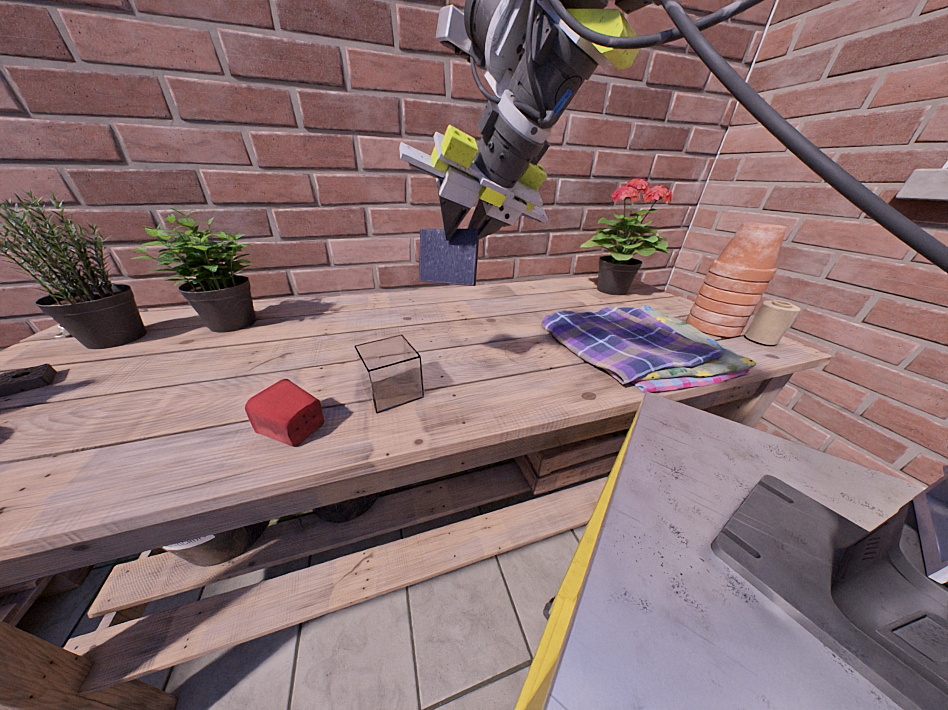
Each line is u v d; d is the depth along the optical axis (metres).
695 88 0.839
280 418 0.338
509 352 0.575
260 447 0.362
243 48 0.551
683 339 0.574
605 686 0.175
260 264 0.738
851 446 0.772
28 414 0.402
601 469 0.898
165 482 0.318
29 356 0.527
